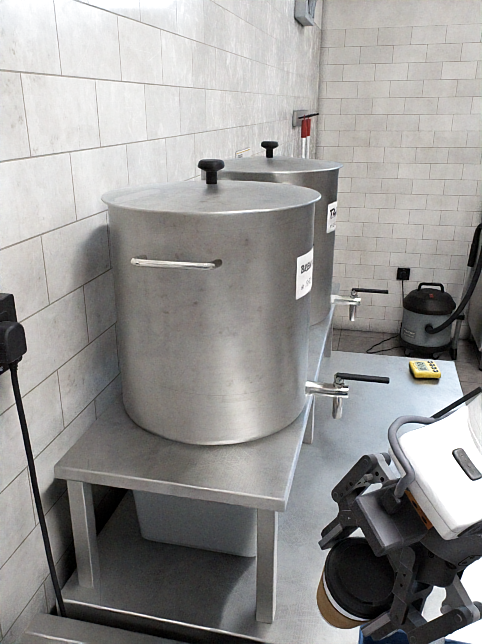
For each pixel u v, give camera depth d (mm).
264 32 2062
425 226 3950
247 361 789
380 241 4054
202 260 731
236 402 805
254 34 1915
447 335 3727
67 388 890
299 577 874
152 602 832
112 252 828
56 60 792
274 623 798
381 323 4253
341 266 4178
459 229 3906
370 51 3673
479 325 3635
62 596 844
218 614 812
